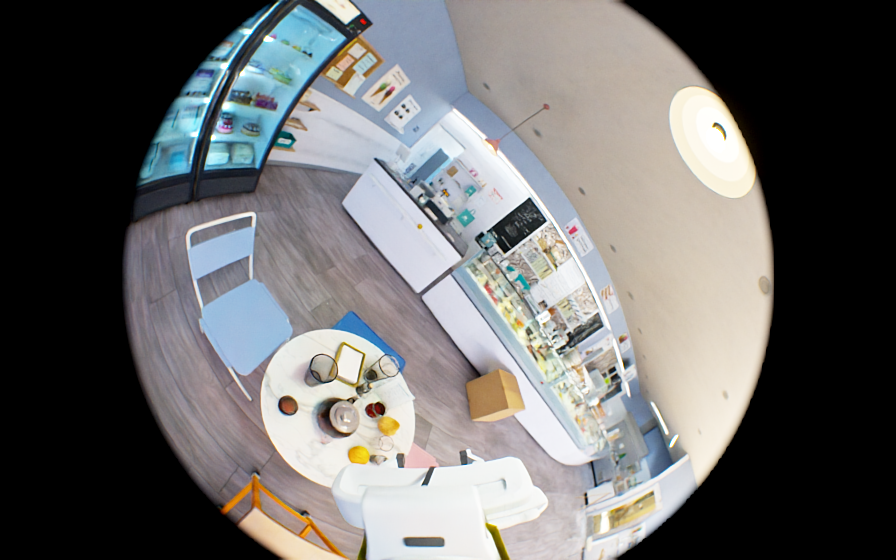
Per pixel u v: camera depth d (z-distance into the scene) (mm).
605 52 384
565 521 1072
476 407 1948
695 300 995
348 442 424
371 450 456
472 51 1571
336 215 2273
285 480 376
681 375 1481
